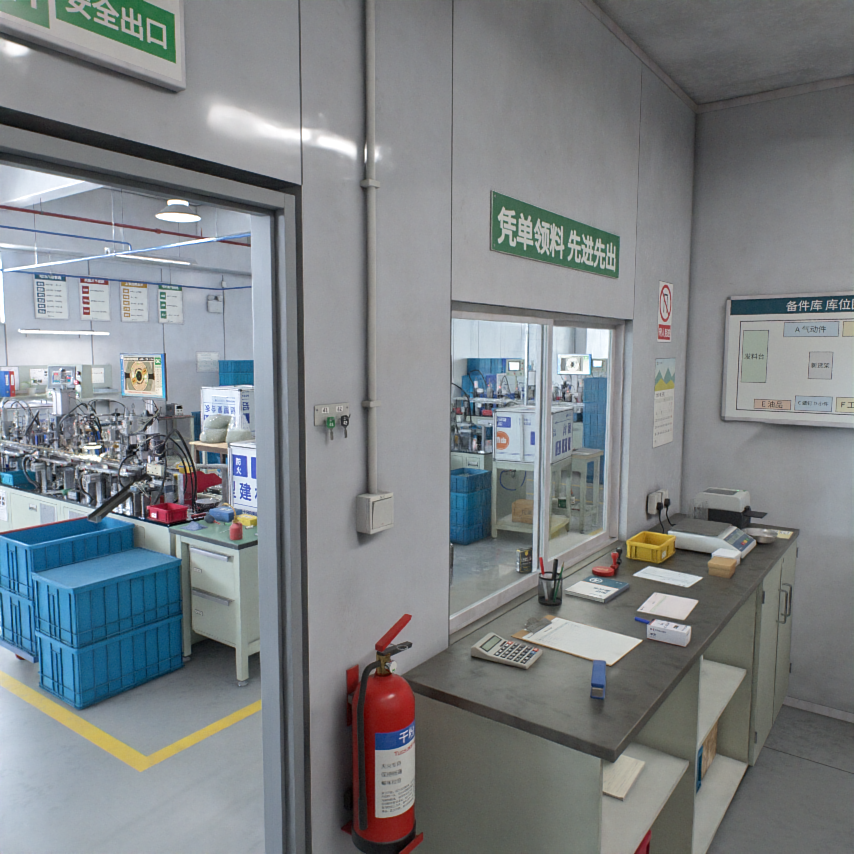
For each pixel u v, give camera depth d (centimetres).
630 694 173.9
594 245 264.5
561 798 157.9
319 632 158.5
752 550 301.2
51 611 356.7
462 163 192.1
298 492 149.4
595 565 279.4
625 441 310.5
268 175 138.5
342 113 153.8
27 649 379.4
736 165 347.9
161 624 380.7
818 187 328.0
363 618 170.6
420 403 183.6
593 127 258.5
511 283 217.6
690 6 254.4
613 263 280.4
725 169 351.0
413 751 162.2
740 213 348.6
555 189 237.3
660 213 322.8
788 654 340.4
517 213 216.6
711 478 367.3
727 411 358.7
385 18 163.1
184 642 400.1
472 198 197.1
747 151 344.5
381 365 169.9
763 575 271.6
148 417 470.1
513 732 164.1
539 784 161.0
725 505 334.7
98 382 989.2
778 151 336.5
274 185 146.2
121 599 361.9
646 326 317.5
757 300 346.2
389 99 166.1
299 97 143.6
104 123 111.4
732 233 351.5
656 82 307.9
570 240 247.7
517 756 164.0
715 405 363.1
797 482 343.5
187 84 122.8
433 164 181.5
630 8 256.0
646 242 310.6
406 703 158.8
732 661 284.9
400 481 178.9
